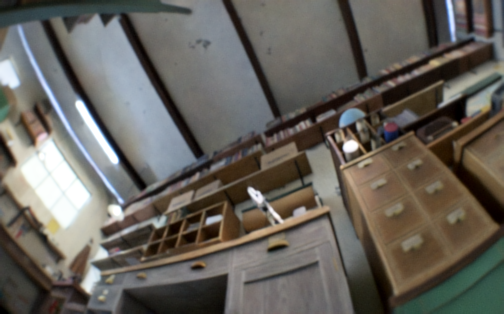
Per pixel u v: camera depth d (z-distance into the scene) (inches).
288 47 102.45
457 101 48.79
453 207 19.89
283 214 62.63
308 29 97.34
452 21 82.40
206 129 126.34
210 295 38.32
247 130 126.47
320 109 96.91
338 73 108.04
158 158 137.13
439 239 18.66
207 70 108.81
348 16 87.41
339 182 54.55
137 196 134.38
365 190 31.09
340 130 45.15
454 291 13.46
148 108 119.14
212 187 87.91
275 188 81.94
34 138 88.03
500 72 51.77
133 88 112.43
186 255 40.34
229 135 128.23
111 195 150.91
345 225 54.47
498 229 13.26
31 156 88.41
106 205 142.58
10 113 74.31
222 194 83.87
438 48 81.49
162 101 110.95
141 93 114.23
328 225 30.84
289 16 94.50
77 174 123.74
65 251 94.78
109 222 125.19
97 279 88.75
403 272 19.02
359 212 32.45
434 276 15.94
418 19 87.30
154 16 92.82
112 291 42.16
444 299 13.70
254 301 27.26
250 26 97.49
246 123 124.25
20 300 49.98
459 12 68.50
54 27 86.38
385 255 21.91
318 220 32.57
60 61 93.47
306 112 97.88
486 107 37.91
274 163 78.30
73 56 98.48
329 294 22.77
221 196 84.41
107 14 44.77
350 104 85.41
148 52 102.42
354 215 39.92
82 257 103.87
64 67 95.84
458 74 68.27
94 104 116.23
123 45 99.15
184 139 122.90
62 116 119.31
